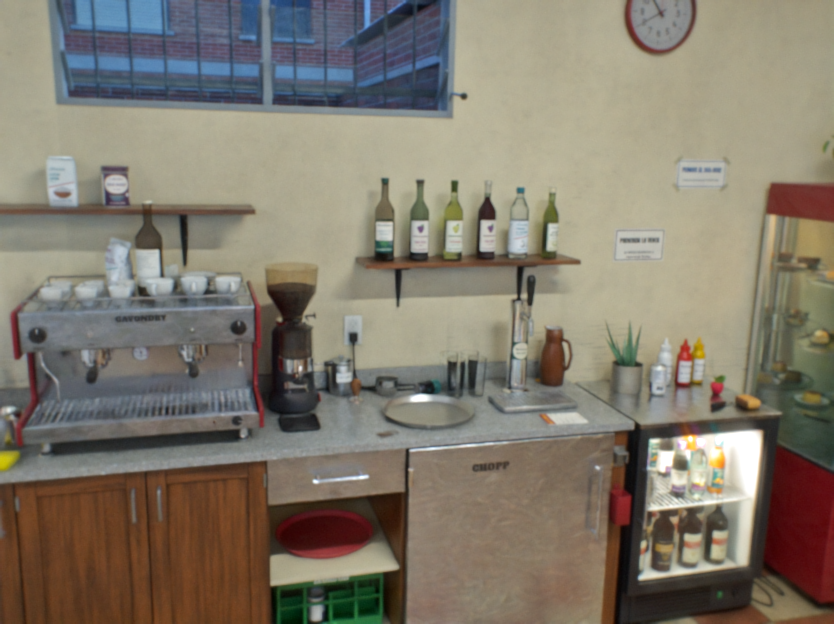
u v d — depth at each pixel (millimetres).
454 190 2972
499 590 2797
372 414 2819
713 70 3286
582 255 3303
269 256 2956
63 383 2546
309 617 2859
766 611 3259
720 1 3230
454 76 3002
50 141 2680
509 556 2778
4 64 2598
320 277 3024
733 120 3360
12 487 2303
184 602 2524
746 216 3477
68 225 2749
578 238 3282
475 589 2769
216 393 2646
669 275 3435
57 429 2327
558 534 2814
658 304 3451
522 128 3117
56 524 2365
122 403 2605
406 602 2710
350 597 2851
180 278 2658
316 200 2959
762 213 3496
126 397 2587
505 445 2682
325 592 2926
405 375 3177
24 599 2381
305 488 2544
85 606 2441
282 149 2888
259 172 2883
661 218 3367
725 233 3466
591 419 2816
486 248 3031
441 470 2636
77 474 2319
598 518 2790
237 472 2474
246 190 2884
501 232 3185
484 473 2683
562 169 3199
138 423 2386
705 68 3275
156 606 2495
